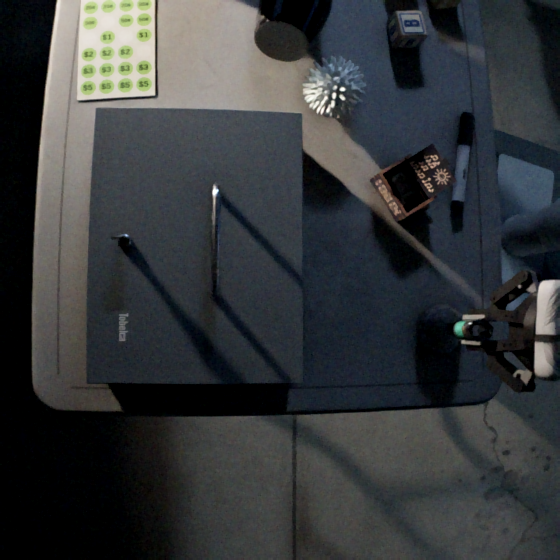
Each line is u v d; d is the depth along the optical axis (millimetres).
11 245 1391
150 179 634
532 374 589
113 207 625
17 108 1418
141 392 703
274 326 642
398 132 781
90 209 621
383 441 1499
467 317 674
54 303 695
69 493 1365
